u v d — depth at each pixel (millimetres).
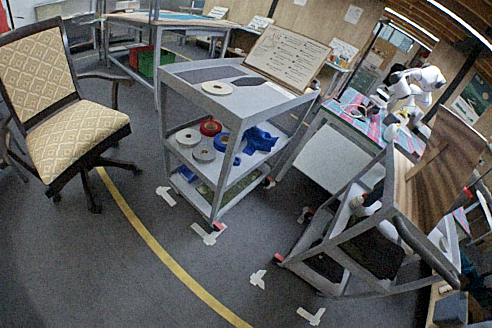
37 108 516
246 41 3045
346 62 2143
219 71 652
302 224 1231
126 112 1481
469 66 1082
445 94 1550
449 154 344
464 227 612
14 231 500
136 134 1340
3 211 506
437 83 760
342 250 606
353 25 1880
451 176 311
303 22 2270
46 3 1004
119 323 531
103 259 709
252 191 1305
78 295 526
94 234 770
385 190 459
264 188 1352
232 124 436
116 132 780
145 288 702
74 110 670
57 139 536
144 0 2725
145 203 1005
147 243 858
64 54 537
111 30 2768
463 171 254
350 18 1836
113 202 933
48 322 334
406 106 1179
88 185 801
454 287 225
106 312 540
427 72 716
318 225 1057
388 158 598
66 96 677
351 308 872
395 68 3165
